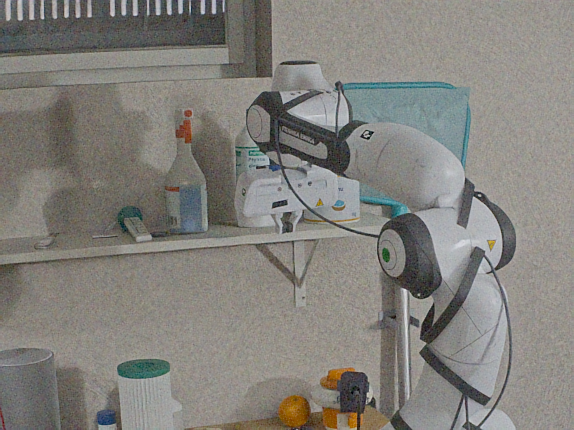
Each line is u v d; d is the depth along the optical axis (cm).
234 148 227.7
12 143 209.1
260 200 192.9
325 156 167.2
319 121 179.1
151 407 205.1
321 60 231.5
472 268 153.9
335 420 228.7
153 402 205.3
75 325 221.2
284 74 185.0
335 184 201.0
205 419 236.4
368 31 234.4
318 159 168.2
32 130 210.2
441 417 159.7
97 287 221.6
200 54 231.7
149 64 227.8
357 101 231.9
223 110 225.2
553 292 265.6
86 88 213.0
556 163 259.1
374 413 243.2
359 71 235.4
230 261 232.1
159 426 206.8
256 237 210.5
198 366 233.6
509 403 266.6
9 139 208.7
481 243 156.8
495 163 252.7
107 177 218.2
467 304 152.5
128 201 220.9
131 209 215.7
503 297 153.7
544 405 270.8
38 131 210.8
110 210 219.8
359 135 164.8
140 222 212.2
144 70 229.5
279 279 237.2
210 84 223.0
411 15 237.6
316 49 230.6
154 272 225.9
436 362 156.7
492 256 159.0
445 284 154.2
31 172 211.8
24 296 215.8
